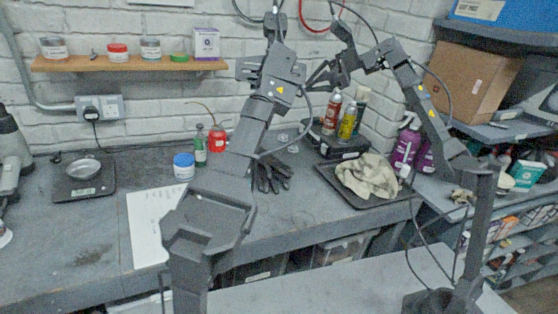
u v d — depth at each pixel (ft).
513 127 3.270
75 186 3.024
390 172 3.645
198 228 1.152
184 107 3.960
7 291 2.130
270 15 1.959
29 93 3.124
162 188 3.228
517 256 5.206
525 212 4.570
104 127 3.704
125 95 3.604
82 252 2.450
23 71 3.010
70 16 3.000
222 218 1.233
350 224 3.248
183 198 1.320
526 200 4.271
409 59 2.145
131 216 2.838
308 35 4.127
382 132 4.129
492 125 3.207
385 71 3.963
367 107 4.332
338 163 4.004
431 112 2.135
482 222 1.984
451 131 4.183
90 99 3.347
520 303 6.250
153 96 3.736
